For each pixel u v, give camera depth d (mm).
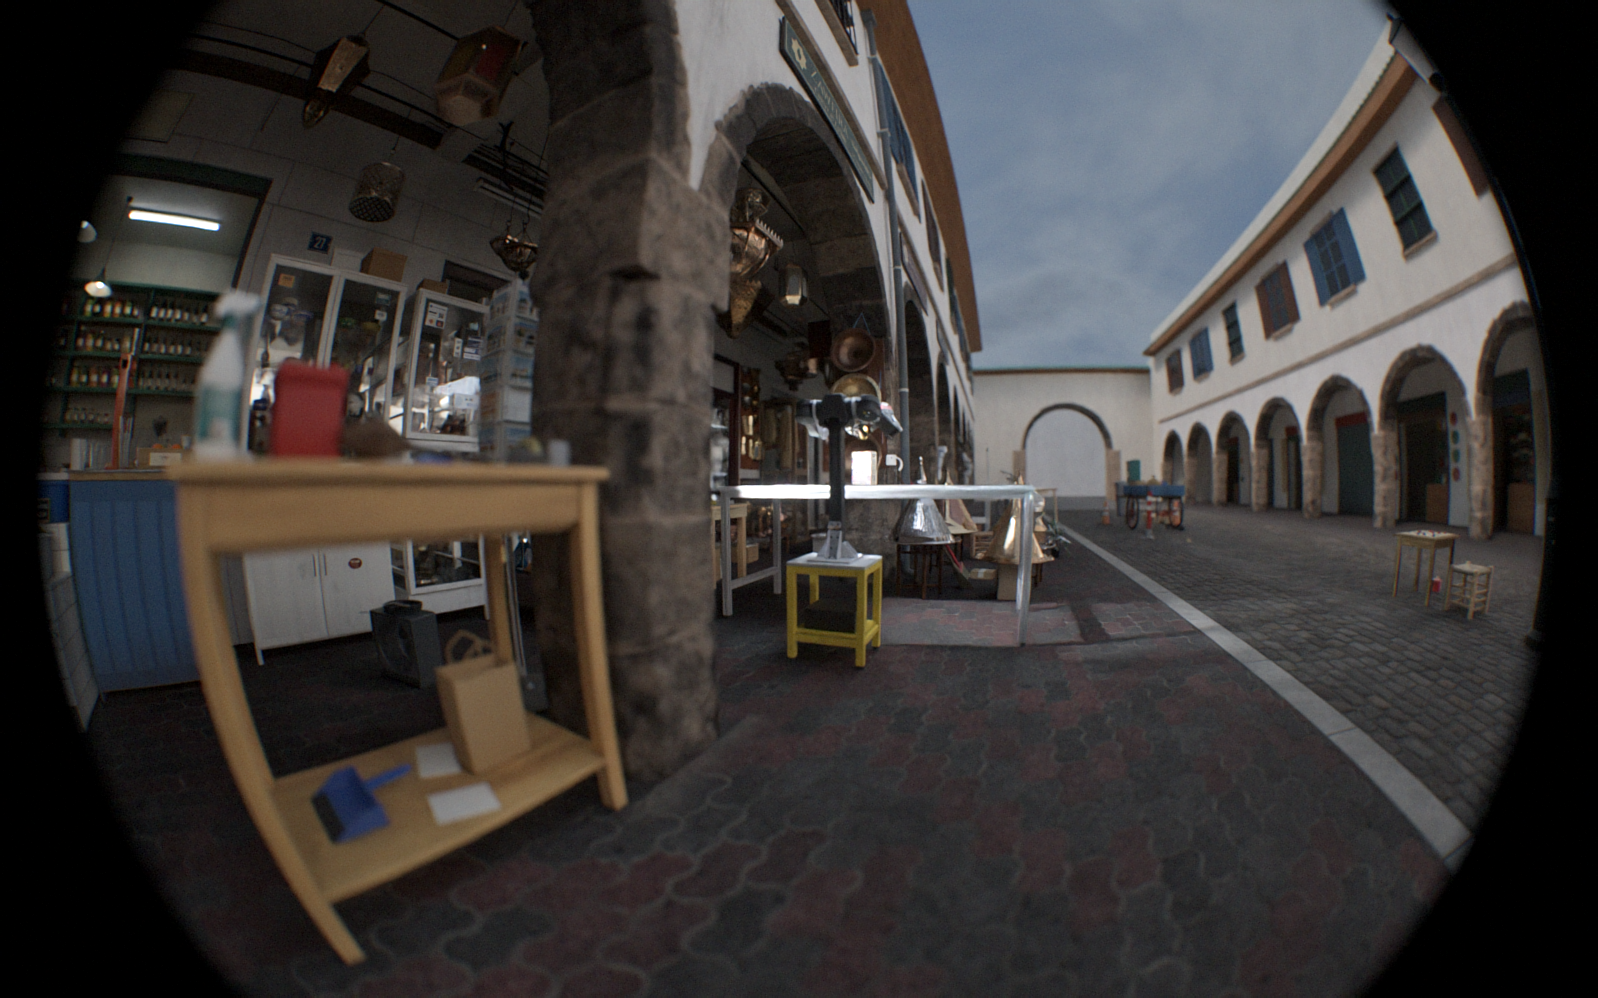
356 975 210
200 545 250
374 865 401
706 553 1394
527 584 2529
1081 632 2280
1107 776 993
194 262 1317
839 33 2739
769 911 679
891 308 3997
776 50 1799
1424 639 760
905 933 602
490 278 2870
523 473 803
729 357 6067
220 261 1630
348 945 248
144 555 475
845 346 3786
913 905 677
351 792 550
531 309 1530
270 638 1163
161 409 1280
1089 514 11288
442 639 2026
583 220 1175
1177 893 492
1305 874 320
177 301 1242
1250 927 299
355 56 726
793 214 3955
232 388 325
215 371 287
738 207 2866
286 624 1263
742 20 1464
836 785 1150
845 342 3774
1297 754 711
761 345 6894
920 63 4856
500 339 1468
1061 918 552
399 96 1526
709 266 1388
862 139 3172
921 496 2394
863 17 3880
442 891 531
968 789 1075
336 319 1512
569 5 917
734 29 1413
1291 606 1929
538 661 1948
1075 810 885
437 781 716
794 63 1927
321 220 1494
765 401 6810
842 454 2223
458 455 732
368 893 420
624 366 1130
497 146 2177
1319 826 413
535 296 1252
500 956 429
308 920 248
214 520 279
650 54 1002
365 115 1458
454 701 795
